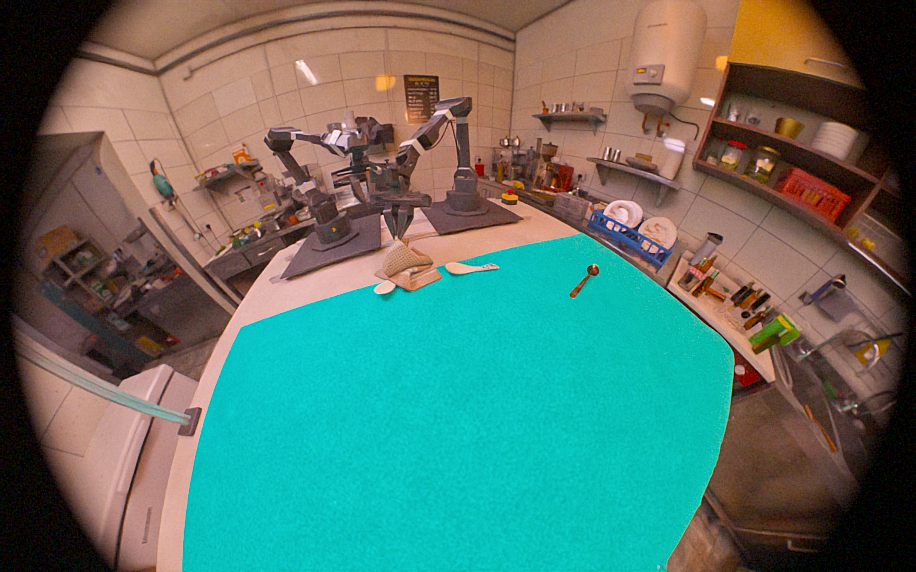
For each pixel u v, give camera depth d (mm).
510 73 1168
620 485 101
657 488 78
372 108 1050
